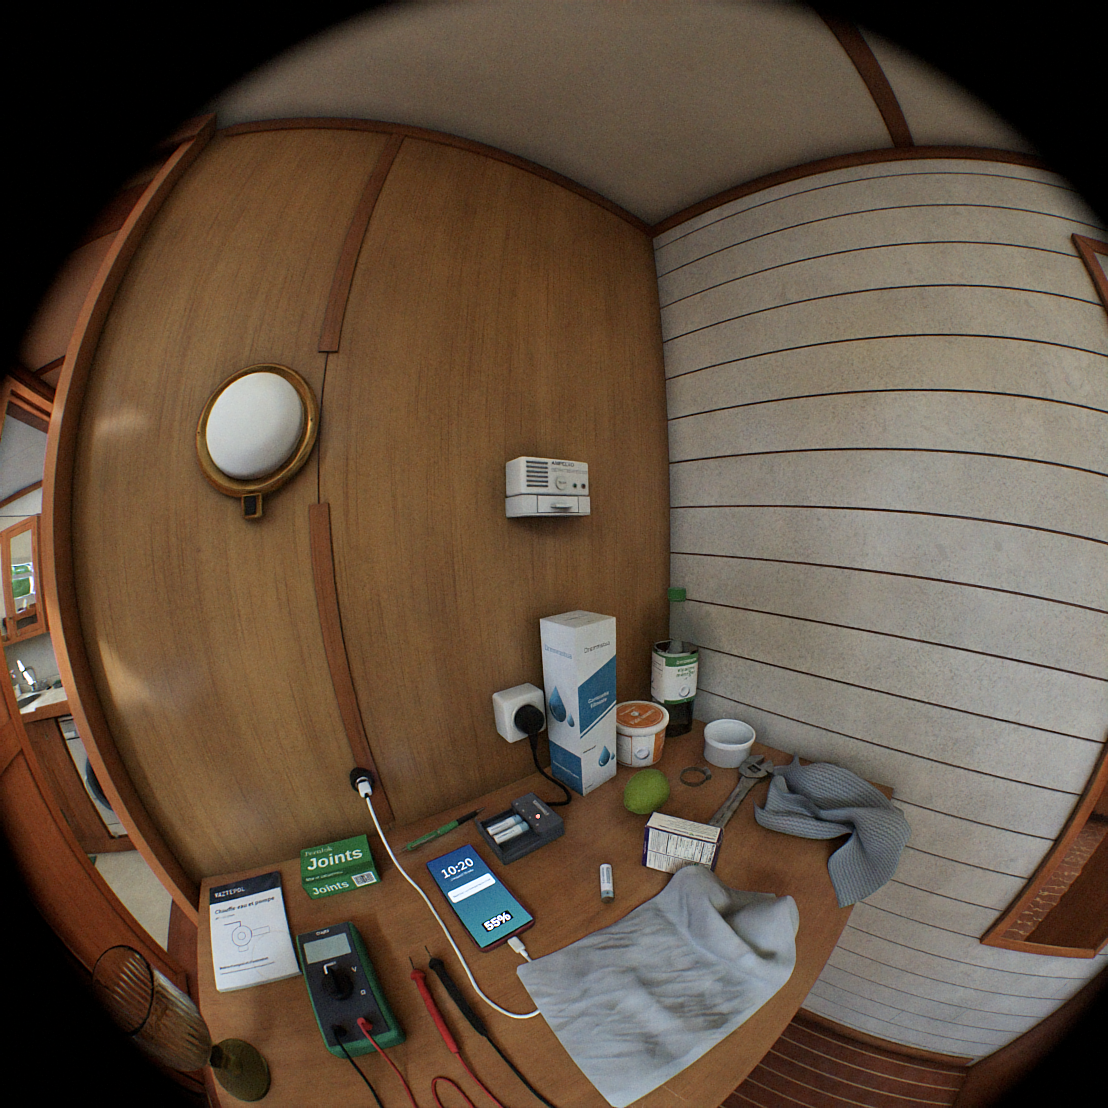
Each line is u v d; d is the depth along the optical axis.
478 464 0.432
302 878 0.257
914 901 0.350
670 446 0.664
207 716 0.238
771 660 0.580
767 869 0.338
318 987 0.137
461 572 0.442
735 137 0.232
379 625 0.380
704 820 0.440
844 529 0.452
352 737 0.363
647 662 0.714
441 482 0.404
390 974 0.197
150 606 0.183
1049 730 0.210
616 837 0.422
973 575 0.310
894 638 0.414
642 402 0.605
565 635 0.466
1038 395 0.166
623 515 0.613
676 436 0.649
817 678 0.518
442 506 0.411
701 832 0.339
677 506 0.681
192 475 0.202
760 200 0.353
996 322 0.174
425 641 0.421
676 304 0.569
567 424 0.510
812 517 0.488
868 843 0.303
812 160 0.230
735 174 0.331
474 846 0.397
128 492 0.143
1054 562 0.204
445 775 0.458
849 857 0.314
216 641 0.247
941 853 0.330
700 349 0.562
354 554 0.349
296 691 0.317
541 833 0.401
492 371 0.415
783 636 0.557
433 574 0.417
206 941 0.118
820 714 0.518
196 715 0.228
